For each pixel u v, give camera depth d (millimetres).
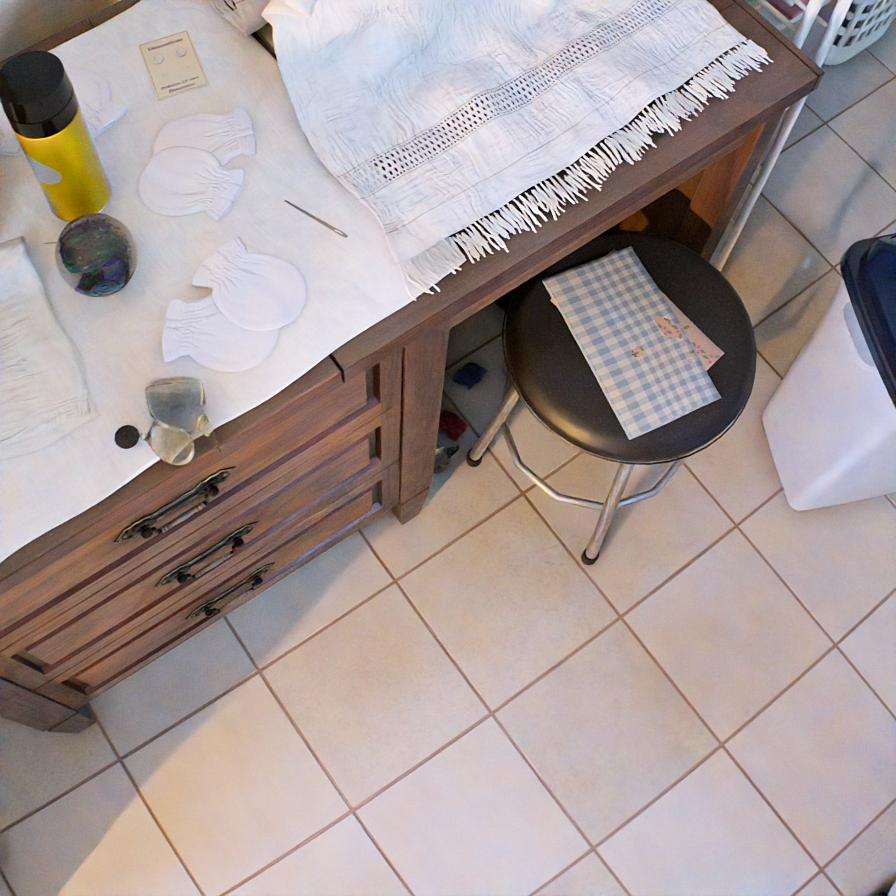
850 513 1625
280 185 1006
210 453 876
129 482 859
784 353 1767
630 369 1242
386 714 1469
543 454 1672
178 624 1282
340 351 922
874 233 1894
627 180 1018
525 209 987
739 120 1059
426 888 1347
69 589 989
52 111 843
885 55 2123
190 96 1060
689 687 1490
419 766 1434
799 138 2001
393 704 1477
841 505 1631
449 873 1358
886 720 1459
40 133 857
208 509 1038
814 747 1442
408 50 1024
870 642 1519
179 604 1219
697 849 1372
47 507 843
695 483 1650
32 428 873
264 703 1473
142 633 1231
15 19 1178
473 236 975
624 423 1212
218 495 1024
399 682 1493
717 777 1423
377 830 1387
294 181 1009
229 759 1431
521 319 1282
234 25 1099
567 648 1520
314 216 987
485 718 1469
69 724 1351
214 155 1013
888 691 1480
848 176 1958
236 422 888
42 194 998
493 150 1023
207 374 906
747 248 1871
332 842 1377
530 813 1401
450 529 1609
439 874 1357
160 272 957
